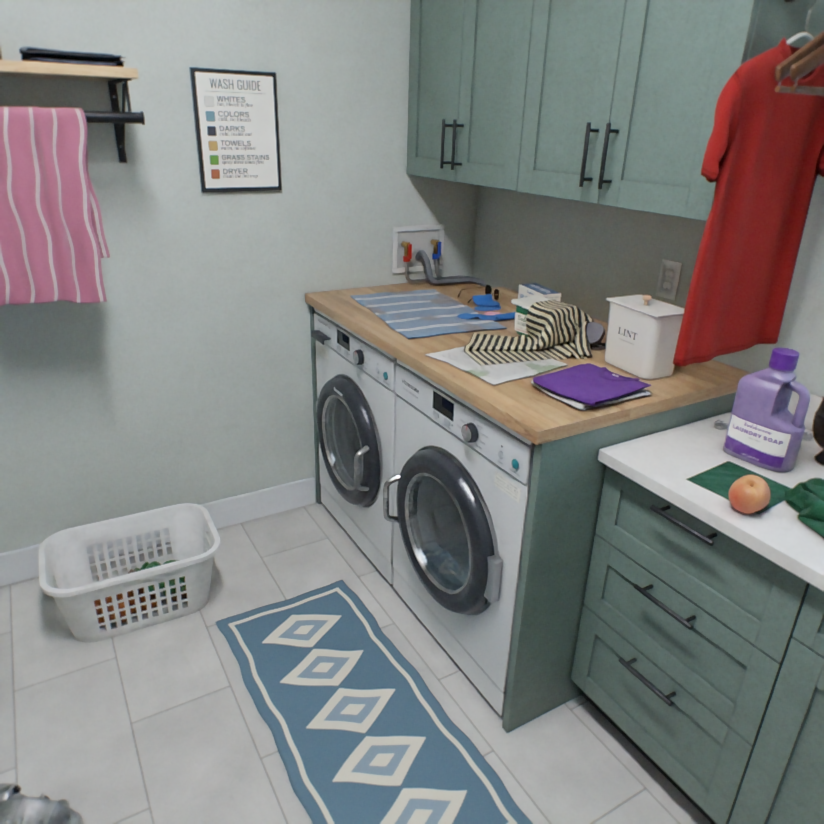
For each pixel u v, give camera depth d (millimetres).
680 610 1586
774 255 1651
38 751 1860
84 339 2339
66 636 2271
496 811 1731
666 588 1612
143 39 2103
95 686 2076
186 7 2130
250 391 2737
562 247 2548
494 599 1853
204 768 1826
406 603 2474
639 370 1875
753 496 1371
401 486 2174
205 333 2552
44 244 1908
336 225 2663
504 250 2859
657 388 1814
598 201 1864
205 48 2200
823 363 1771
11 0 1907
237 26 2224
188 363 2561
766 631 1390
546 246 2625
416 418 2103
